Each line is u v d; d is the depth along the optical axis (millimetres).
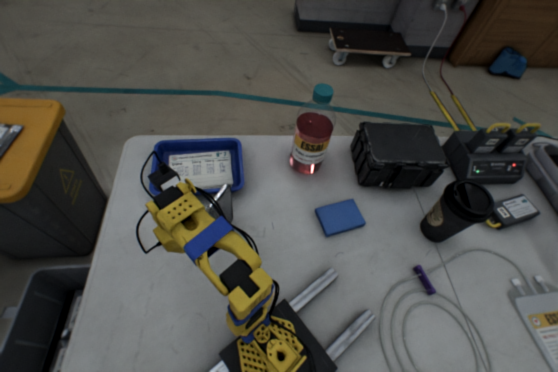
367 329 579
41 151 939
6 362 910
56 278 1103
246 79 2117
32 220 992
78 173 1195
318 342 533
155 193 655
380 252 673
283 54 2339
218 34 2398
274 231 674
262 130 1856
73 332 526
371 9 2462
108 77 1976
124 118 1790
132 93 1915
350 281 628
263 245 652
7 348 914
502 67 2434
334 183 767
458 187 621
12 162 899
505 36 2312
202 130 1803
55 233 1096
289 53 2355
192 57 2193
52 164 1021
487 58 2501
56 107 1039
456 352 573
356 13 2477
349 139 861
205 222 375
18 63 1954
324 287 609
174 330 542
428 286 625
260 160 783
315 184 759
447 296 633
